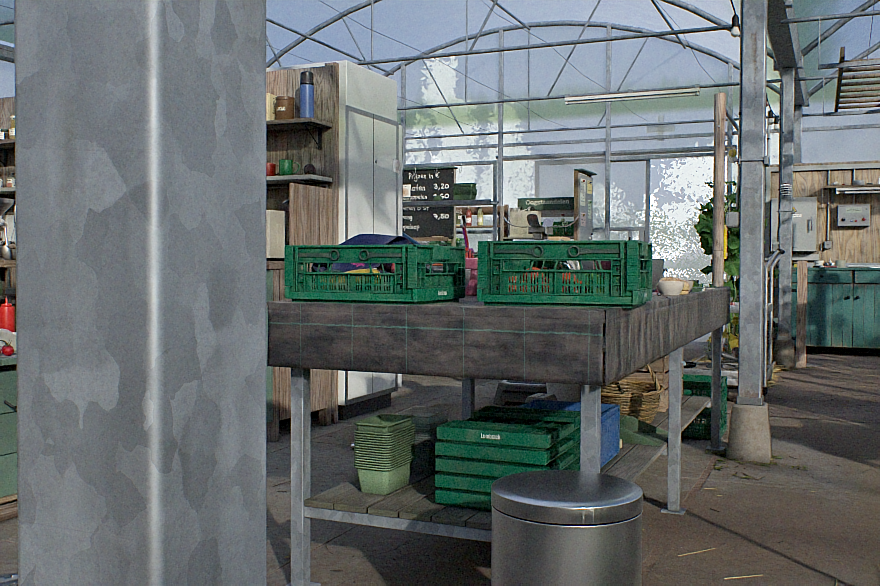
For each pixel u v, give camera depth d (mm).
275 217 4697
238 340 511
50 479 480
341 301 2369
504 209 10814
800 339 7913
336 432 4758
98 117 461
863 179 9293
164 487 457
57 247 474
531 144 10833
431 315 2196
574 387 4105
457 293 2478
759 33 4090
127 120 454
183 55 465
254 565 528
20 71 483
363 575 2566
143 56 449
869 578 2560
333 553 2760
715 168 6558
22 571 490
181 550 469
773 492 3533
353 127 5133
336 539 2901
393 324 2238
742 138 4129
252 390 524
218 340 495
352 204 5135
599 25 10455
